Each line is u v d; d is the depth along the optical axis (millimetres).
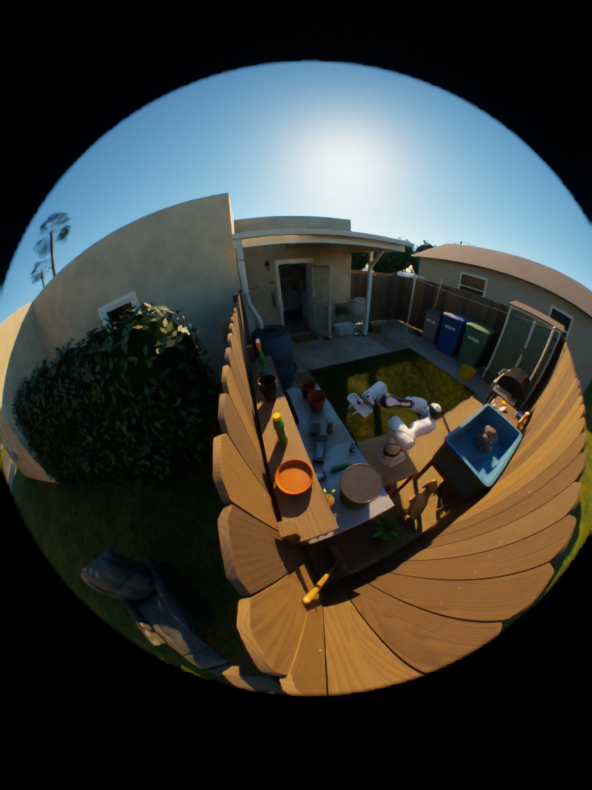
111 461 1096
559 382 650
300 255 3947
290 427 818
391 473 1123
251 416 769
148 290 1938
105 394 877
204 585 759
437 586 225
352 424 2344
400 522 1271
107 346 671
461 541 427
